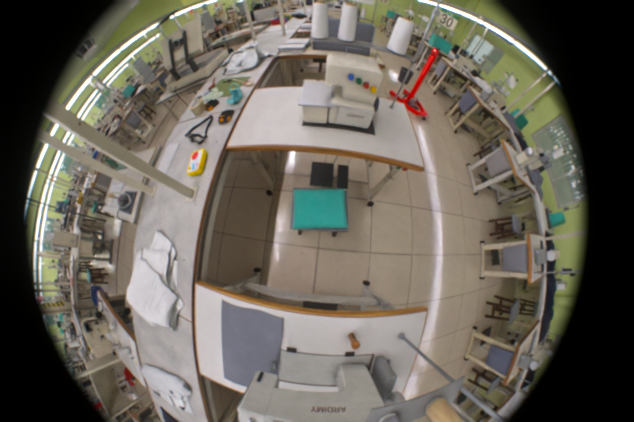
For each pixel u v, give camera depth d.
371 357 0.398
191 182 0.606
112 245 1.308
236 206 1.361
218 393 0.839
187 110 0.783
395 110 0.672
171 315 0.419
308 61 2.038
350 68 0.378
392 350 0.397
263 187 1.394
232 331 0.433
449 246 1.164
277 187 1.387
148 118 2.140
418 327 0.411
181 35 0.480
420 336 0.398
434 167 1.392
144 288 0.390
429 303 1.046
